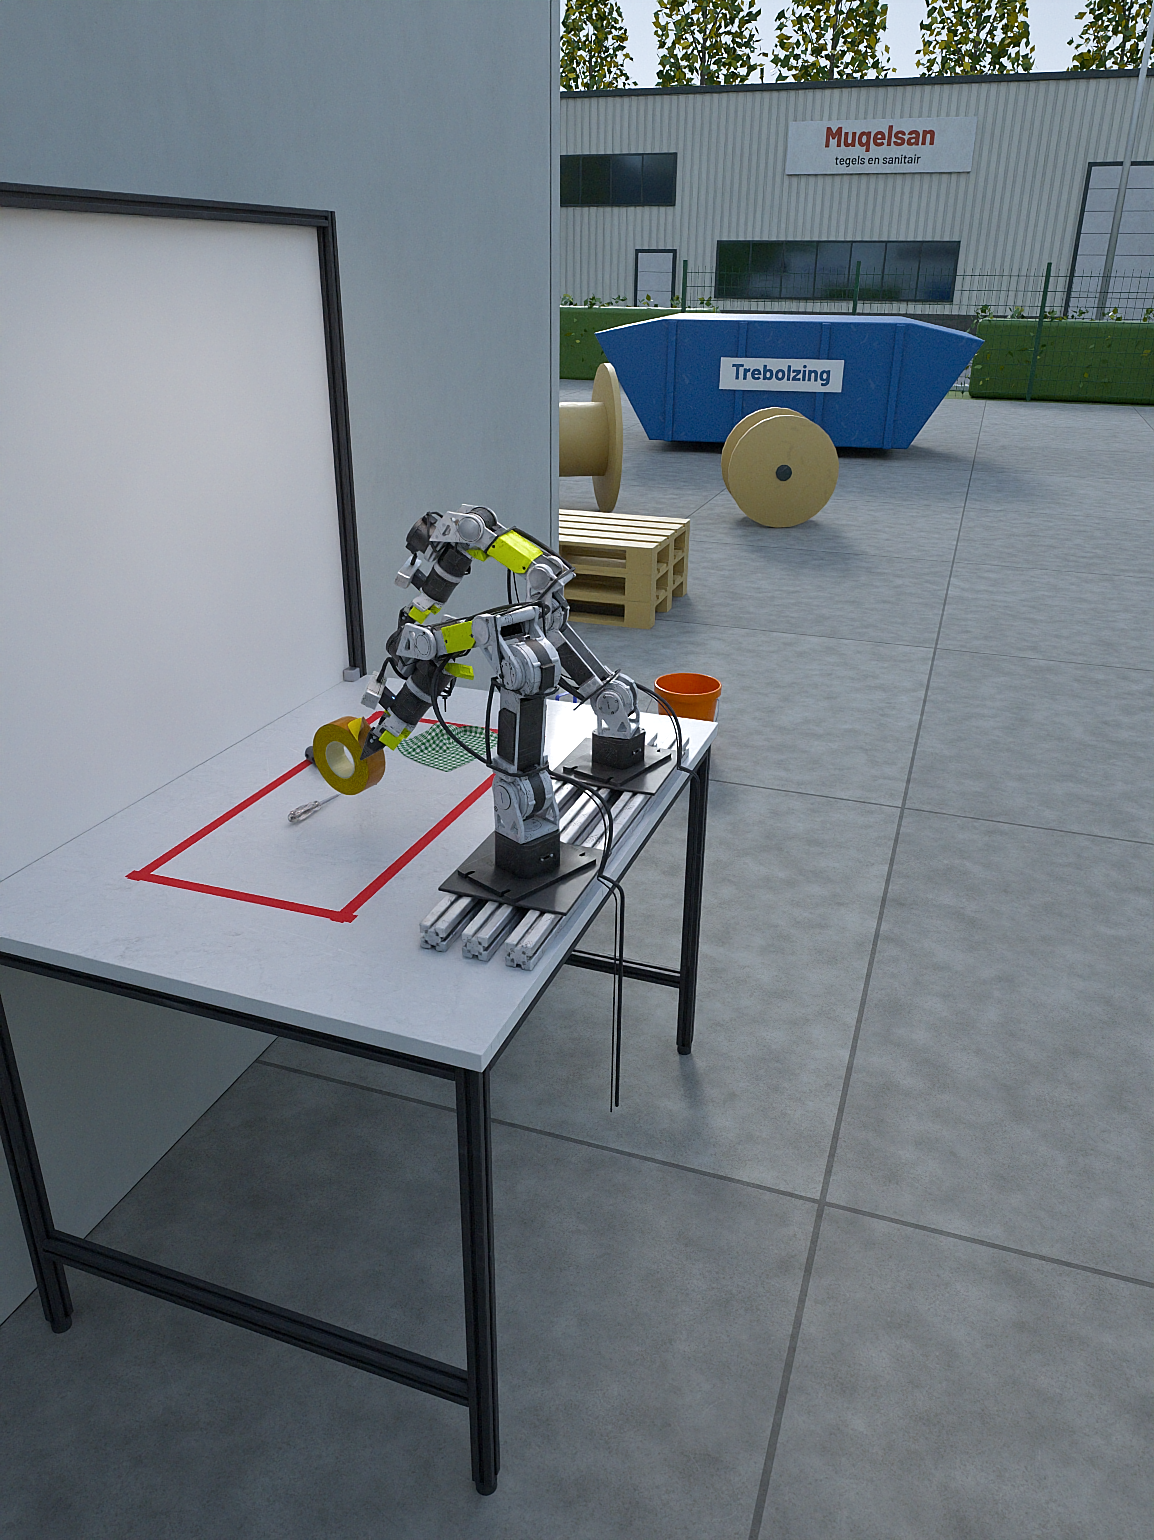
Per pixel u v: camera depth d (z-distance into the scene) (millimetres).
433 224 3004
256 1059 2761
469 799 2104
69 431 1806
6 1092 1828
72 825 1939
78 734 1921
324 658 2610
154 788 2123
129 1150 2339
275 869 1855
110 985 1638
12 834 1818
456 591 3461
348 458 2531
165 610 2080
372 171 2688
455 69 2999
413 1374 1729
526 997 1550
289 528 2406
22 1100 1863
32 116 1755
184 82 2057
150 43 1965
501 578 3782
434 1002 1523
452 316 3181
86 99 1850
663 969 2737
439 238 3046
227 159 2196
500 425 3598
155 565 2037
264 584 2352
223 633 2249
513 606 1687
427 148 2918
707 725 2457
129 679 2018
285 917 1718
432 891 1794
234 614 2273
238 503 2233
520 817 1687
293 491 2400
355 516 2588
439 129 2963
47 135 1787
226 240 2087
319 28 2415
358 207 2653
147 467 1982
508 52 3281
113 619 1959
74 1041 2137
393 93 2727
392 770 2223
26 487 1743
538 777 1697
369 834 1972
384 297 2820
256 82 2245
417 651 1756
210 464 2137
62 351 1770
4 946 1670
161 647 2084
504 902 1679
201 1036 2524
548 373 3921
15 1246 2065
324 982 1563
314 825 2002
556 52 3603
